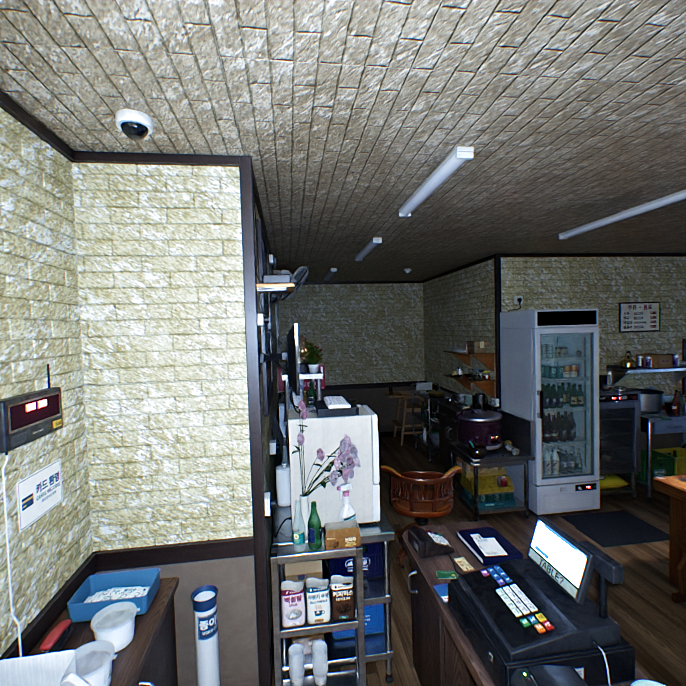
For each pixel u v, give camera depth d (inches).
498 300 168.98
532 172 78.83
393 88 49.72
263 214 102.20
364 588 82.11
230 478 69.97
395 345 261.91
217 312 68.69
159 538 68.74
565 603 51.24
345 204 95.85
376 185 83.59
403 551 120.01
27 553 50.82
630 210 106.22
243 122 56.81
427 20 38.80
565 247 159.39
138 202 66.58
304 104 52.70
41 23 37.81
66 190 62.85
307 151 66.67
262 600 70.63
